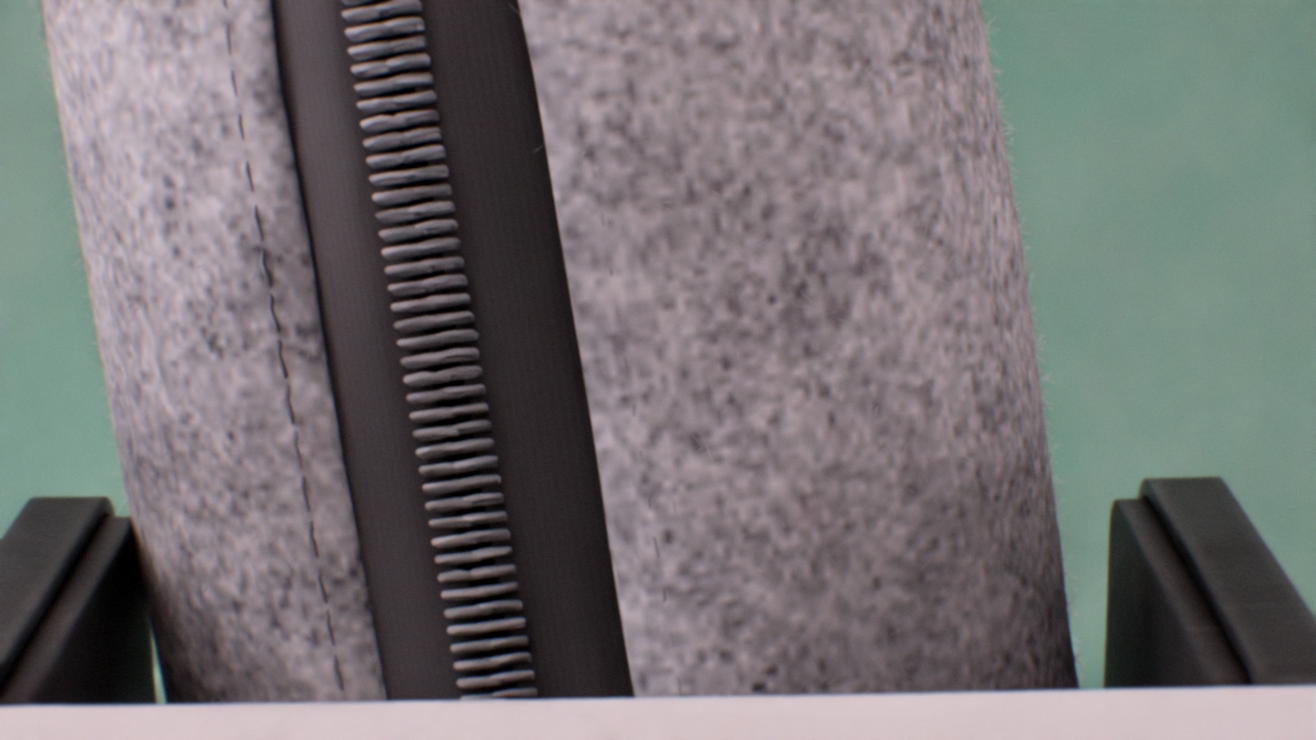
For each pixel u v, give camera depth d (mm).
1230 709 108
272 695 161
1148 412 460
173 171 158
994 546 164
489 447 153
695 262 152
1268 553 163
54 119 455
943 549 161
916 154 161
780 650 155
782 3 154
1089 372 460
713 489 154
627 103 151
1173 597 159
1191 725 106
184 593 165
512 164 152
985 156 168
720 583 154
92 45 162
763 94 154
